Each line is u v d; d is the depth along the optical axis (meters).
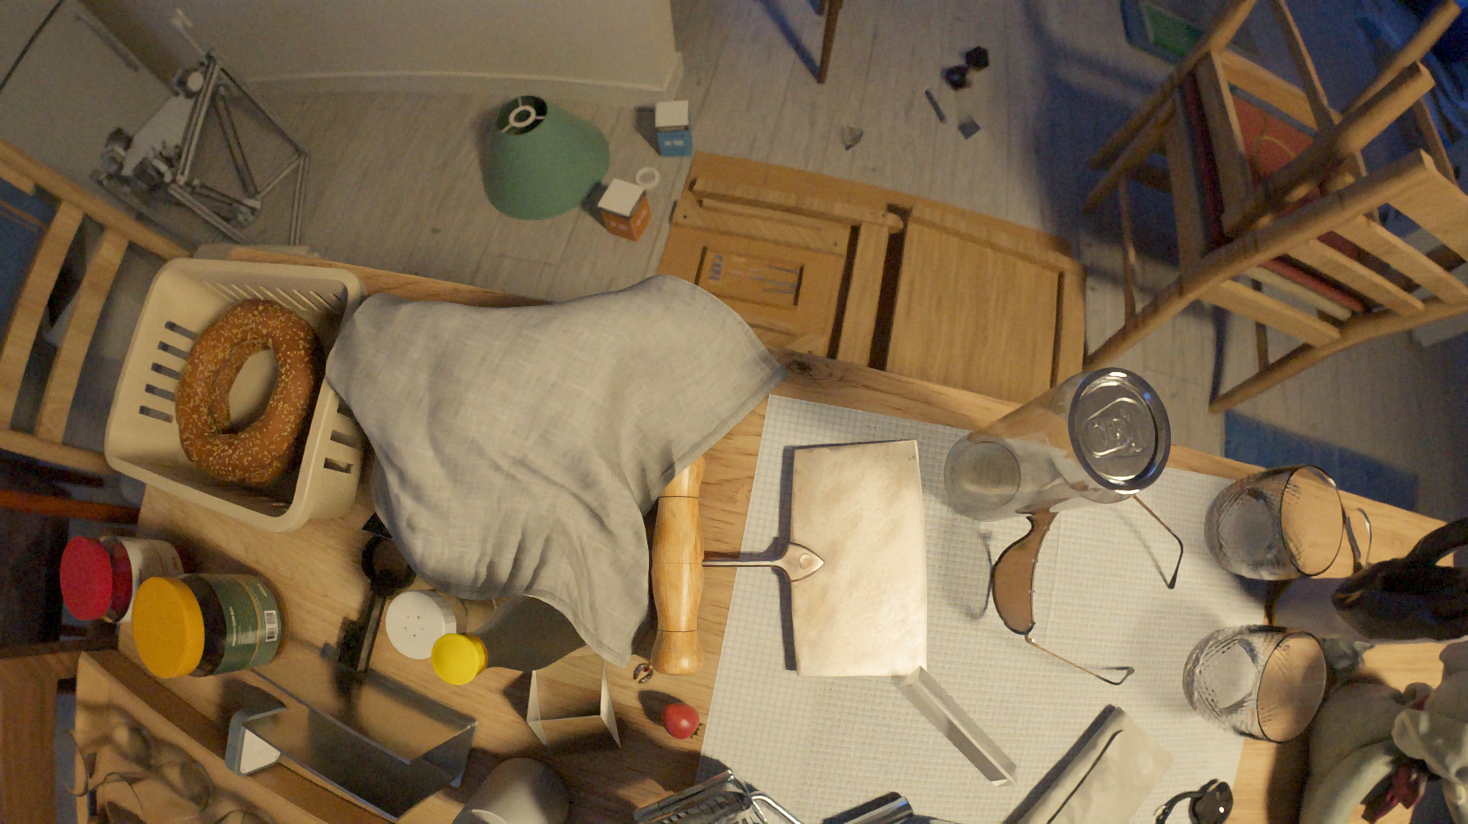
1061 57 1.436
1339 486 1.119
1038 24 1.470
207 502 0.326
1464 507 1.083
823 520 0.394
